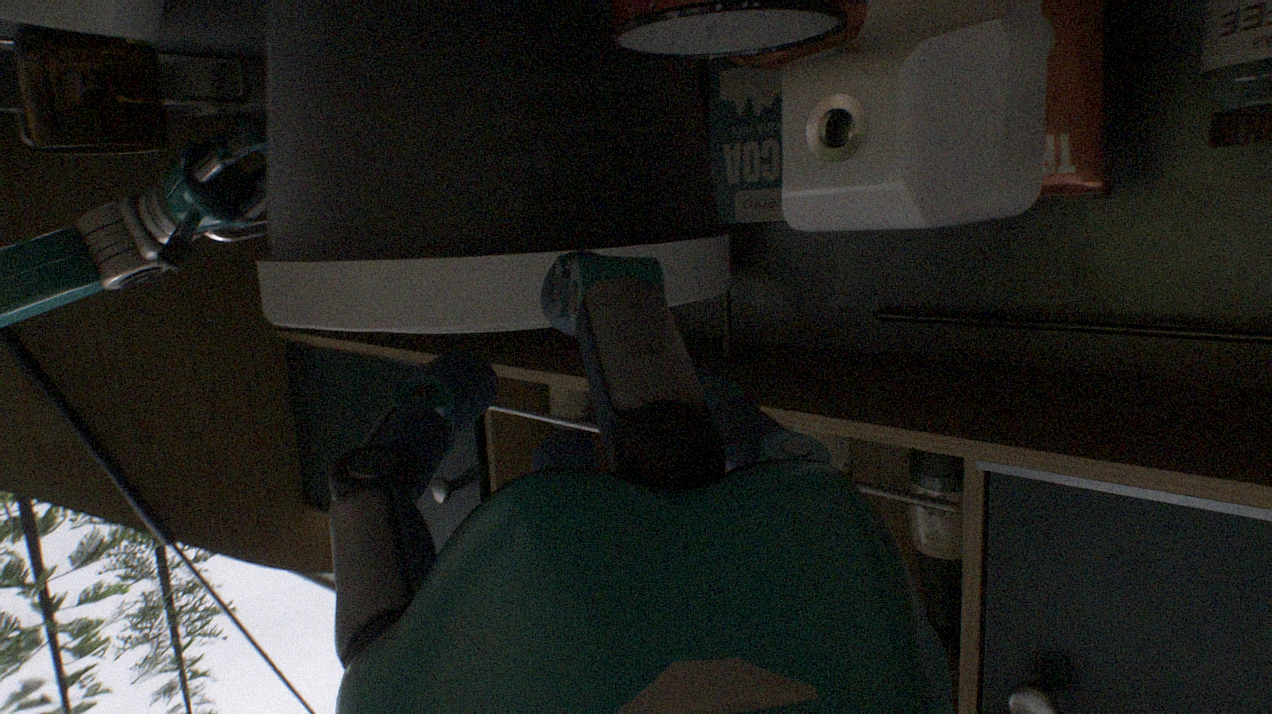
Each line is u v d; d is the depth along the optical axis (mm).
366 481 142
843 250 736
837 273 744
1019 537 462
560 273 164
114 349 988
